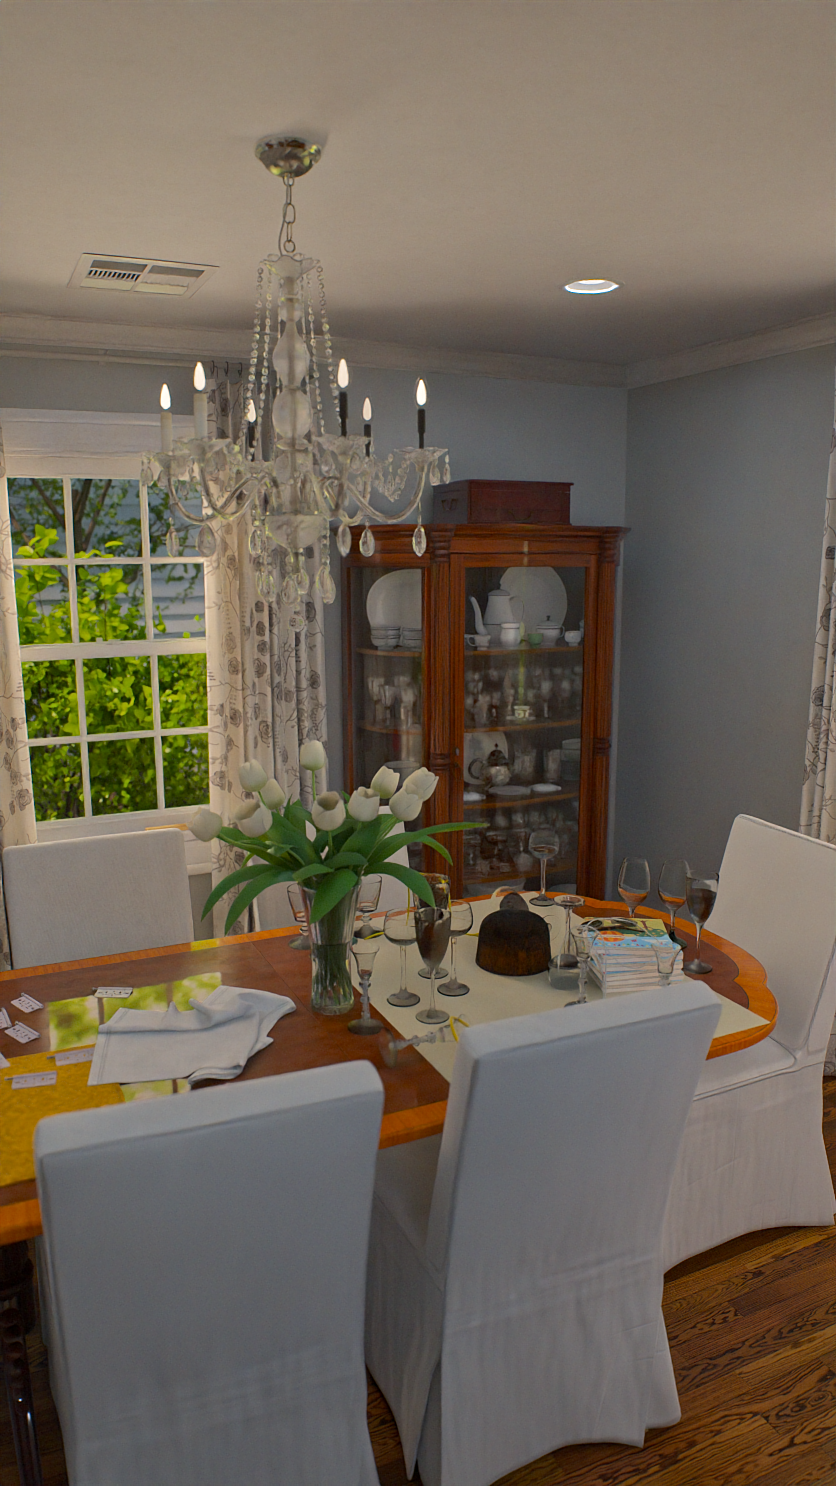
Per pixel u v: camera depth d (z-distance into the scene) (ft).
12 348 10.363
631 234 7.777
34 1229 4.628
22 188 6.651
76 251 8.111
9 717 10.557
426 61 4.978
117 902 8.511
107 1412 4.751
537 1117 5.220
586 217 7.388
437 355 12.233
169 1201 4.359
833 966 7.927
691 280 9.085
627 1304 6.094
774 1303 7.421
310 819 6.879
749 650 11.986
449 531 11.204
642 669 13.882
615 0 4.379
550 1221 5.630
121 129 5.750
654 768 13.821
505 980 7.373
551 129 5.813
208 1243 4.551
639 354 12.536
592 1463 6.070
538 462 13.243
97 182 6.588
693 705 12.985
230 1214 4.522
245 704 11.668
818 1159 8.172
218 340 11.148
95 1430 4.749
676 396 12.756
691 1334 7.134
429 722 11.767
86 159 6.186
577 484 13.552
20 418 10.411
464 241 7.989
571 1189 5.585
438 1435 5.703
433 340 11.761
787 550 11.302
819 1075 8.089
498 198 6.995
